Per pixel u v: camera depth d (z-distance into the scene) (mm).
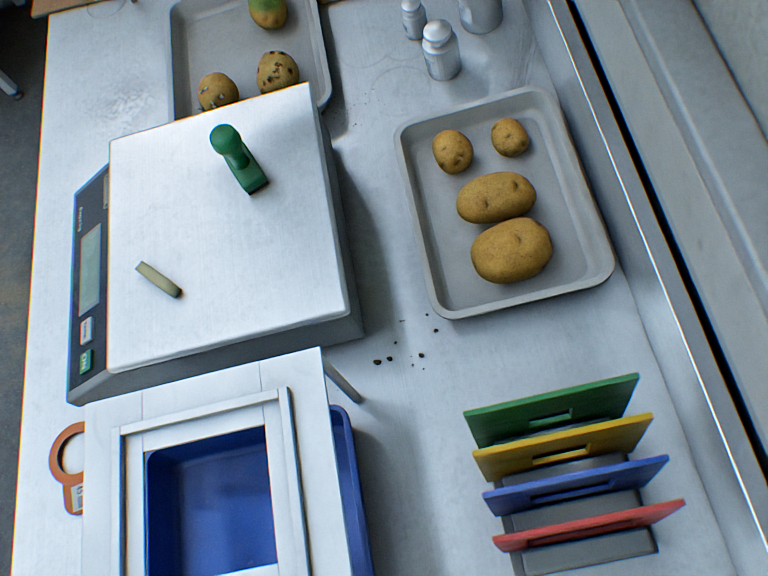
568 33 661
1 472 1748
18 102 2315
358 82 827
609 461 542
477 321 668
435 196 733
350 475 632
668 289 537
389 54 834
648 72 431
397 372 665
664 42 416
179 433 537
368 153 780
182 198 689
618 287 650
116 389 683
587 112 635
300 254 631
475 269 661
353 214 751
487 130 753
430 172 747
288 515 492
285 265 630
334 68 845
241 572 483
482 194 671
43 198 865
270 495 641
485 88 781
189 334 622
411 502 612
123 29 964
